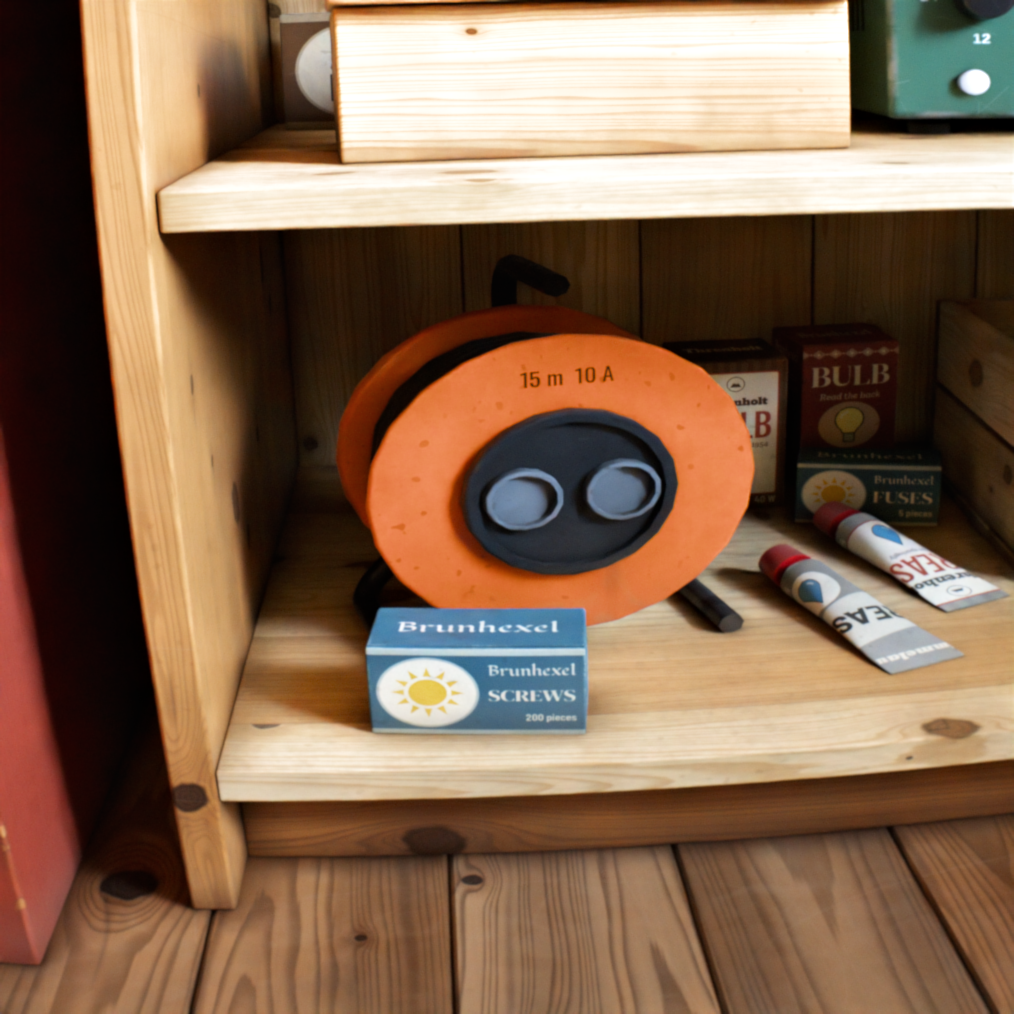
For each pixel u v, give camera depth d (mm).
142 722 718
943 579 679
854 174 490
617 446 610
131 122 472
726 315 920
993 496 733
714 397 619
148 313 485
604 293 916
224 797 526
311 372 925
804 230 909
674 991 470
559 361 601
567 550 614
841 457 789
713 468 625
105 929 520
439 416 594
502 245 910
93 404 689
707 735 541
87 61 468
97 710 638
